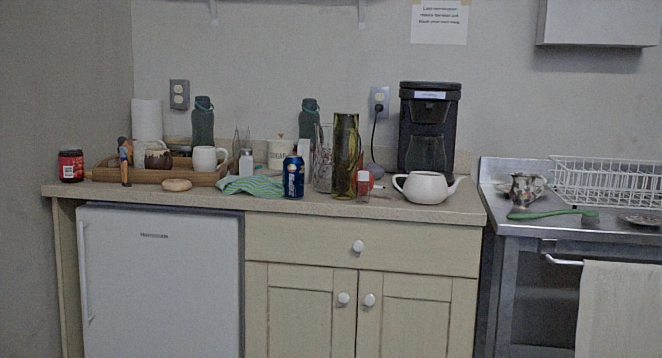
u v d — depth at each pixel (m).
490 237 2.100
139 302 1.788
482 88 2.088
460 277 1.611
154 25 2.216
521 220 1.600
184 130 2.280
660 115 2.021
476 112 2.108
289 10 2.133
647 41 1.844
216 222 1.700
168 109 2.273
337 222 1.618
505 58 2.057
